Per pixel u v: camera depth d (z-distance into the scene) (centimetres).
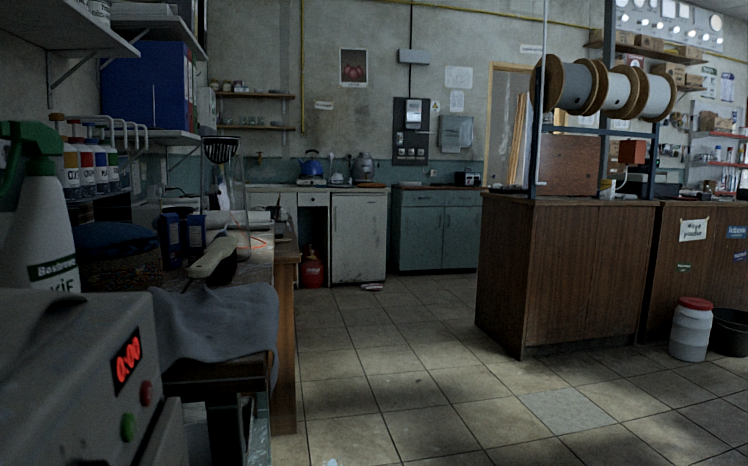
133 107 140.7
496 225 256.3
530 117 564.7
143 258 65.6
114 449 26.9
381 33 389.5
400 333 272.0
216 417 51.5
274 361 54.0
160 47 139.2
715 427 165.4
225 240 79.5
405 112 404.5
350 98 394.5
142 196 186.8
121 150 160.2
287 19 369.4
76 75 119.4
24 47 90.1
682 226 243.3
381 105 402.0
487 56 415.7
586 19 431.6
